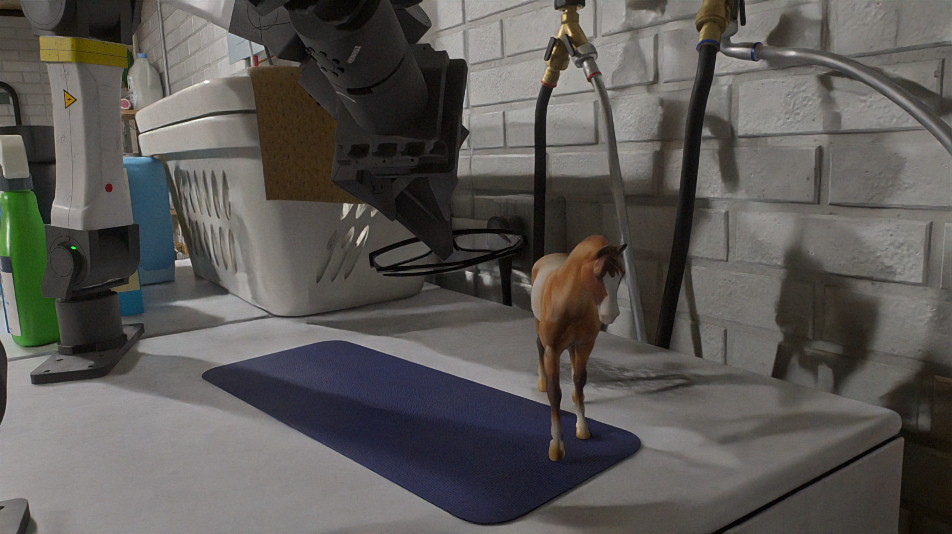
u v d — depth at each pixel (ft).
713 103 2.779
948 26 2.069
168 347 2.635
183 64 10.215
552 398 1.513
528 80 3.716
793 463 1.501
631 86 3.140
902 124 2.208
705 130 2.827
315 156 2.695
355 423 1.800
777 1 2.517
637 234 3.207
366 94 1.422
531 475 1.475
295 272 2.953
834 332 2.483
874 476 1.693
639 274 3.230
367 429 1.758
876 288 2.356
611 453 1.564
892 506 1.770
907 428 2.316
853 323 2.422
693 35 2.814
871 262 2.344
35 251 2.697
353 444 1.670
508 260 3.606
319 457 1.619
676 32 2.881
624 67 3.142
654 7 2.961
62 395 2.132
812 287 2.537
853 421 1.698
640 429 1.702
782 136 2.568
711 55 2.248
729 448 1.577
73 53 2.228
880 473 1.710
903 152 2.216
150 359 2.484
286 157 2.647
